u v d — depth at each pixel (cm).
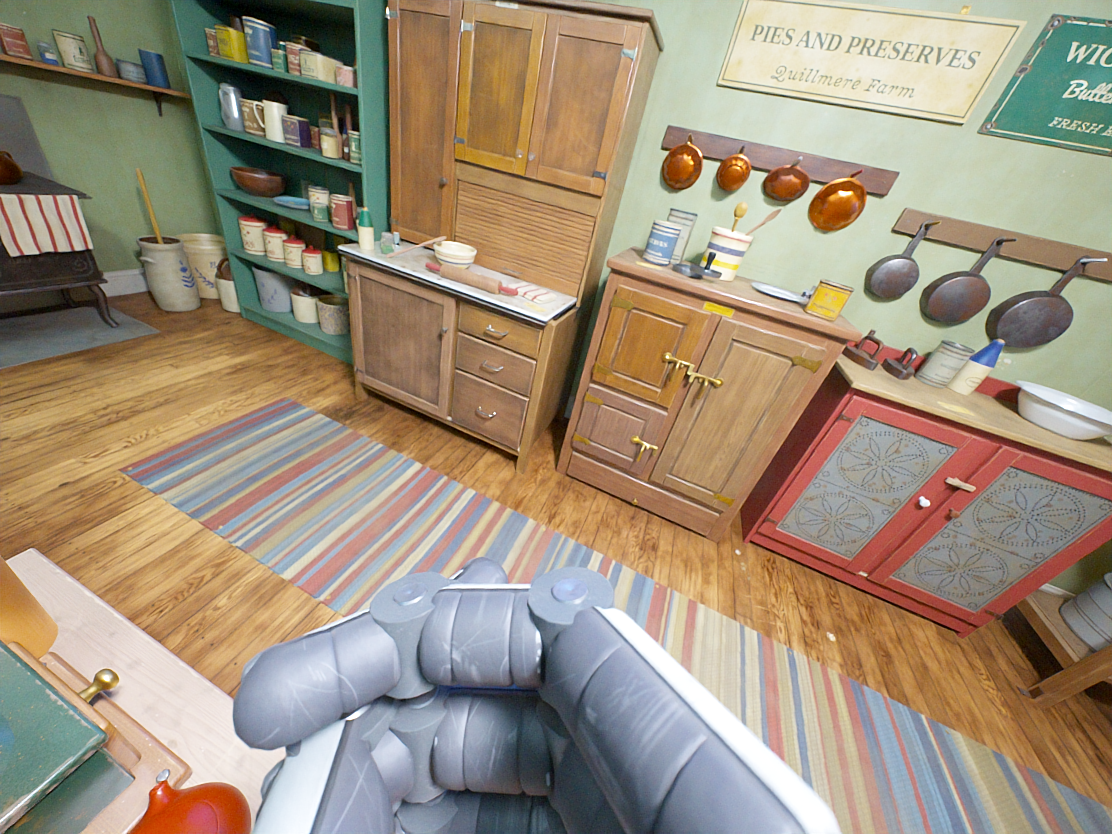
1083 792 118.9
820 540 162.1
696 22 142.2
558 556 150.8
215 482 146.8
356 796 6.1
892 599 162.4
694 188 163.9
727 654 131.8
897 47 125.4
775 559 173.8
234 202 228.2
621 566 152.9
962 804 109.3
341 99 203.1
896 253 148.1
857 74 131.2
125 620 43.1
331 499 151.1
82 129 212.0
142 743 34.4
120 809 31.1
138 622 105.5
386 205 194.6
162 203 253.3
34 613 38.0
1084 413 134.7
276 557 127.7
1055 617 151.1
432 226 180.4
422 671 7.3
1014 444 124.4
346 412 197.7
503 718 7.5
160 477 143.7
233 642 106.1
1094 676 129.6
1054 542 130.4
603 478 181.3
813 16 129.4
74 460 142.7
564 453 186.0
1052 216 129.2
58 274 188.2
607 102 134.5
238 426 173.4
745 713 117.4
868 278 152.3
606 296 146.3
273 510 141.9
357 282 171.8
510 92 144.6
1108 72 113.0
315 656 6.6
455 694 8.0
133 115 227.7
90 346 199.3
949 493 137.4
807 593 161.4
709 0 138.5
